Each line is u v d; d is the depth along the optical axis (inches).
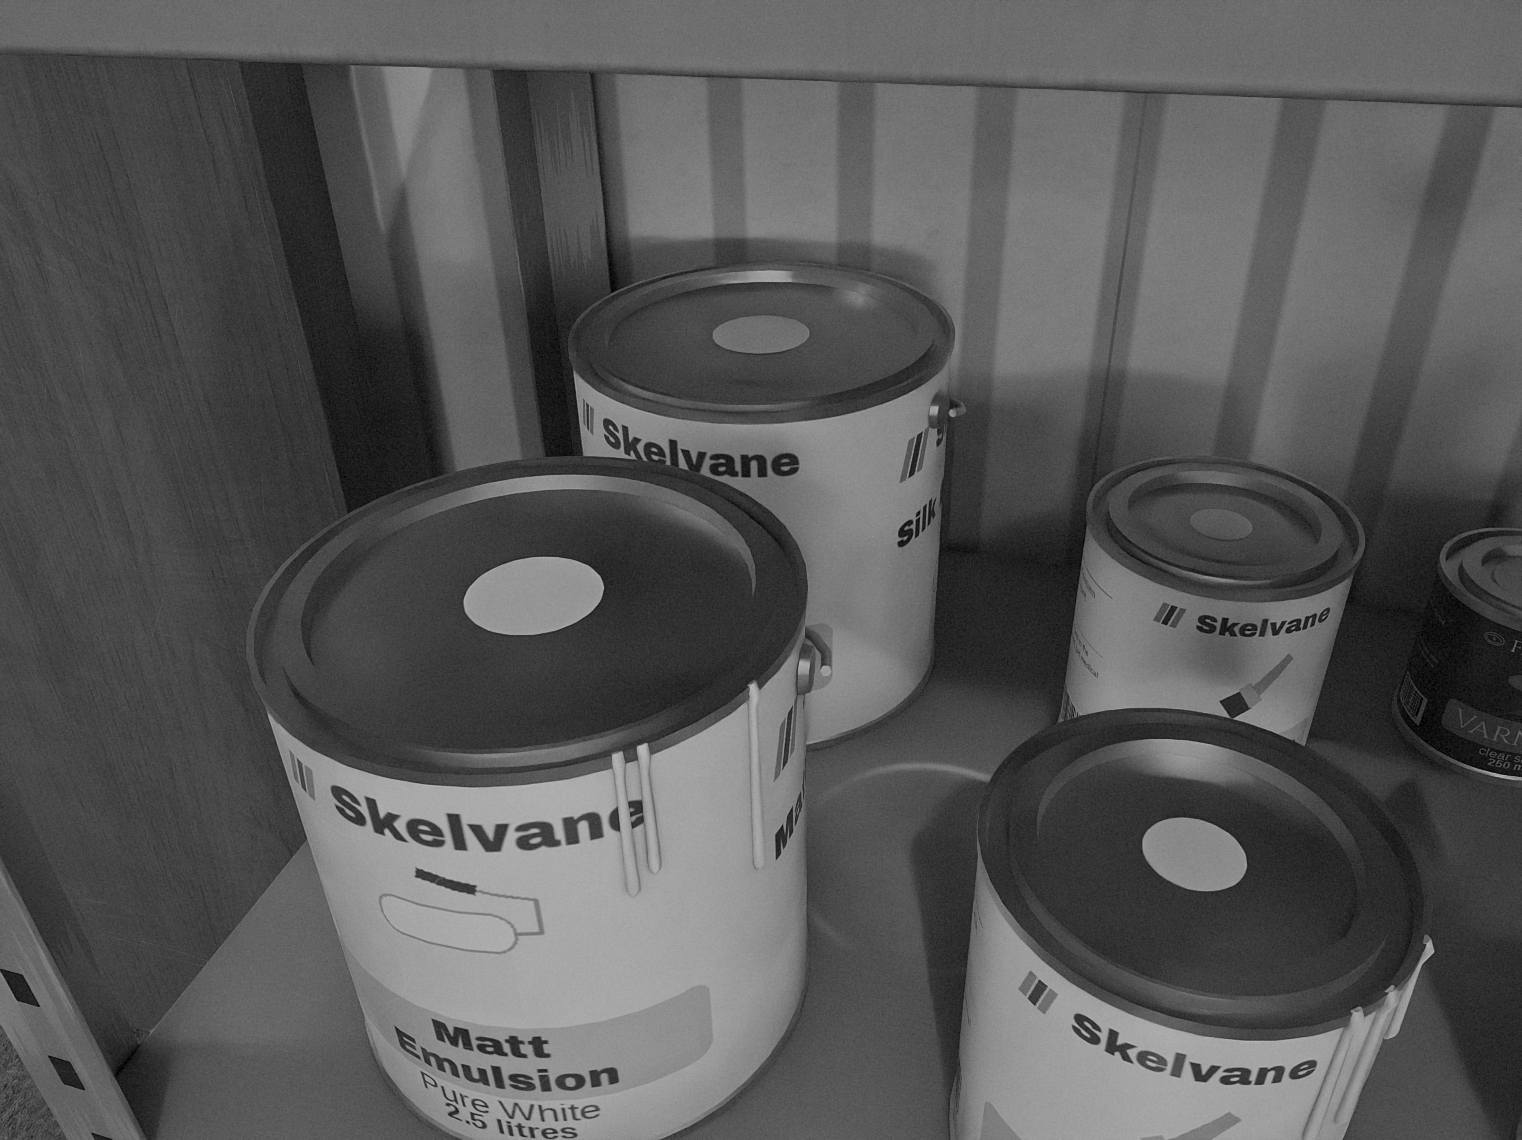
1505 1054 16.15
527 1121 14.88
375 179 26.87
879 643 20.90
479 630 13.83
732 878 13.86
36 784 32.30
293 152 20.86
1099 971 11.53
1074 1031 11.73
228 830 30.85
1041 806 13.10
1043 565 26.00
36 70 20.46
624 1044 14.25
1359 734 21.36
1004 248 23.72
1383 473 23.94
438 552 15.21
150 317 22.62
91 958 15.91
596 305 21.48
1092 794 13.41
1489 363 22.29
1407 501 24.10
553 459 16.86
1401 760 20.79
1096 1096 11.96
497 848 12.30
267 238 20.94
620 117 24.53
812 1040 16.66
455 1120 15.33
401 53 6.76
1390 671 22.75
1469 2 5.24
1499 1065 16.02
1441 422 23.10
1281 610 17.22
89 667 28.89
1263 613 17.22
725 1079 15.58
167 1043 16.92
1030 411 25.37
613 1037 14.12
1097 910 12.08
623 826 12.37
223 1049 16.81
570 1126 14.91
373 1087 16.27
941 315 20.81
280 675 13.39
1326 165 21.33
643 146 24.72
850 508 19.08
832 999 17.20
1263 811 13.06
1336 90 5.57
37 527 26.72
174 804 30.92
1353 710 21.88
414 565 14.98
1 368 24.44
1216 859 12.51
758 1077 16.13
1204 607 17.34
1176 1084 11.38
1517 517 23.64
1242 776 13.56
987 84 6.00
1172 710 14.27
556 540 15.36
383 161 26.58
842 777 20.87
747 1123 15.68
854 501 19.04
